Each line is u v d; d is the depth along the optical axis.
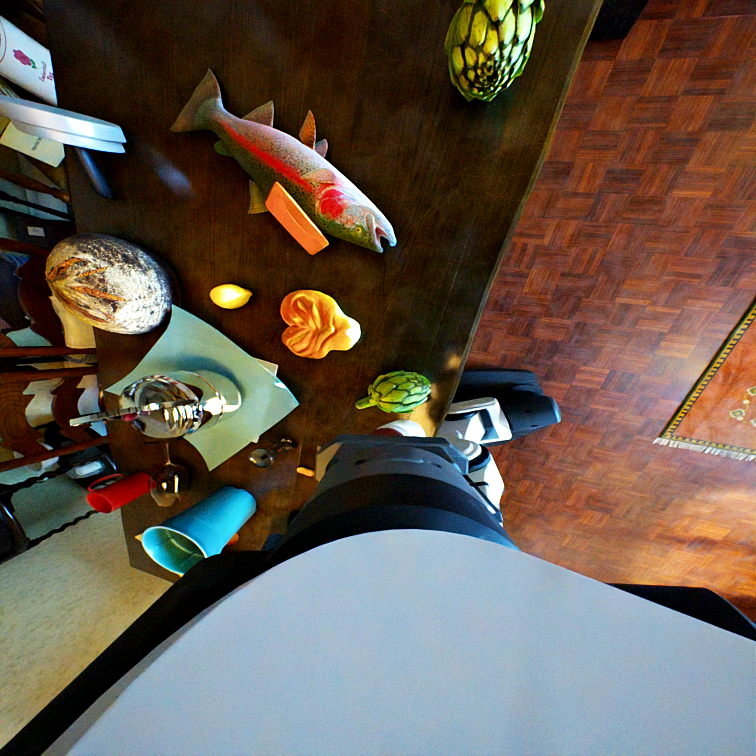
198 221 0.444
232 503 0.573
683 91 0.772
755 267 0.853
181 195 0.437
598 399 1.078
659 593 0.250
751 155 0.781
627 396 1.051
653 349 0.983
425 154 0.347
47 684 0.819
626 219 0.887
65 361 1.532
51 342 0.701
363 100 0.344
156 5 0.362
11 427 0.689
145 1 0.364
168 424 0.403
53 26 0.400
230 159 0.402
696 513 1.131
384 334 0.433
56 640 0.919
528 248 0.973
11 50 0.605
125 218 0.473
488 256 0.366
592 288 0.967
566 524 1.282
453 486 0.094
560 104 0.305
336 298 0.432
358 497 0.078
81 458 1.495
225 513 0.546
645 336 0.976
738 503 1.082
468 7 0.243
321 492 0.097
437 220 0.367
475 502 0.088
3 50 0.599
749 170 0.791
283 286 0.446
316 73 0.346
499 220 0.351
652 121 0.804
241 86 0.369
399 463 0.106
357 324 0.428
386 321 0.426
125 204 0.464
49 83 0.673
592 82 0.807
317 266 0.423
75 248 0.407
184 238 0.459
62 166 0.810
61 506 1.440
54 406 0.750
